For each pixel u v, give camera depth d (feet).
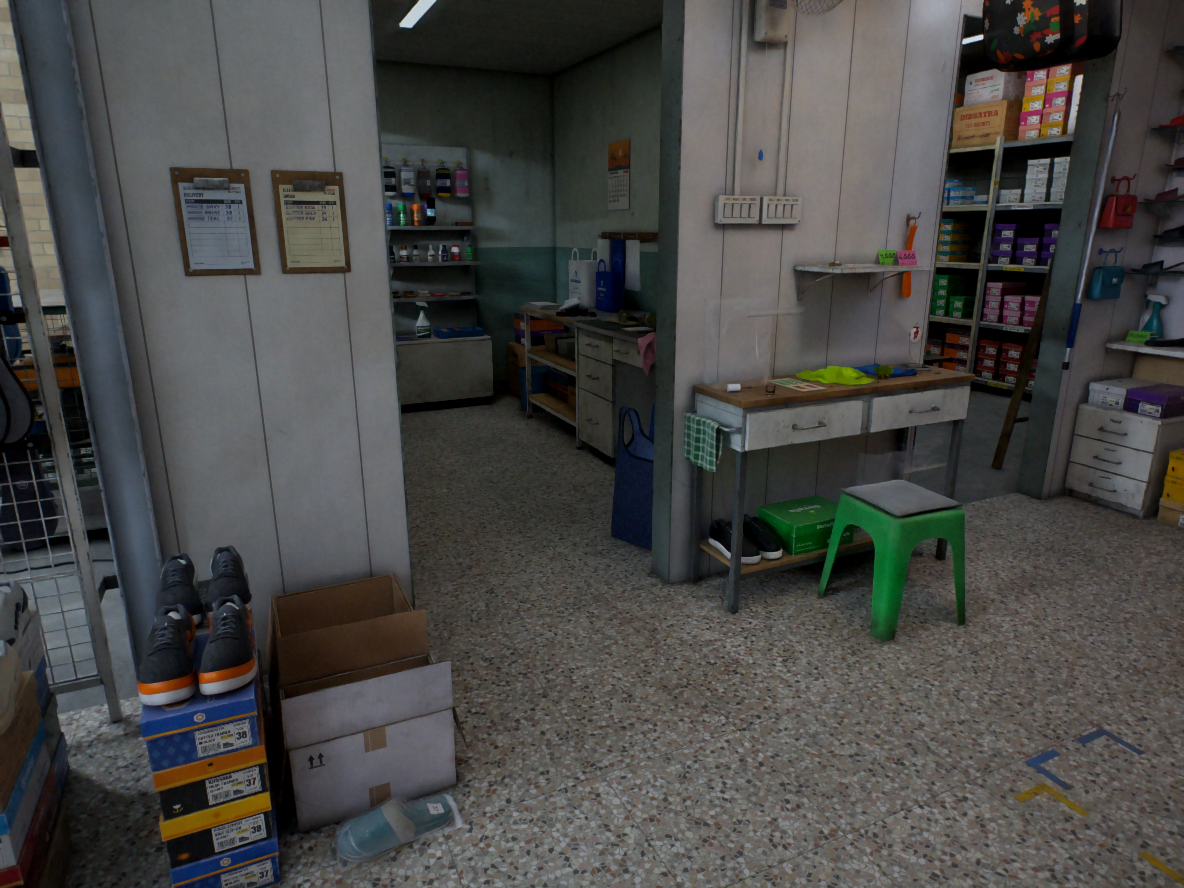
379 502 7.462
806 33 8.229
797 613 8.565
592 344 13.615
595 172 17.058
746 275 8.665
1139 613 8.558
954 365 20.747
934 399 9.029
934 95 9.199
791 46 8.141
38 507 6.134
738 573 8.439
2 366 5.349
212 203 6.215
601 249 16.865
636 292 15.968
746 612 8.588
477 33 14.560
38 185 17.543
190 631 5.046
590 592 9.063
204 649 4.779
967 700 6.985
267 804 4.868
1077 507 11.806
